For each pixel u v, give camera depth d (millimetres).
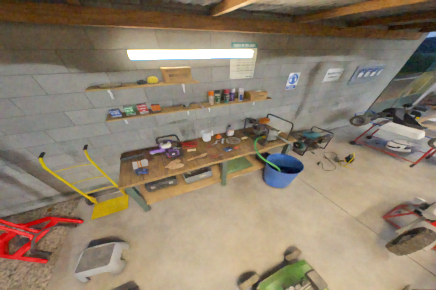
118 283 1292
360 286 1251
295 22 1600
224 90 1721
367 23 1787
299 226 1697
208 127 2179
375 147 3104
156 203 1996
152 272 1355
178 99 1718
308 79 2322
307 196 2056
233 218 1794
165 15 1164
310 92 2549
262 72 1914
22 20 926
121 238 1615
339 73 2509
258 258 1435
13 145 1391
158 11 1174
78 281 1308
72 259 1453
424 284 1255
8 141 1356
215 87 1798
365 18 1753
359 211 1847
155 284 1283
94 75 1282
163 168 1634
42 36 1033
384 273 1322
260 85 2039
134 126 1728
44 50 1079
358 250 1480
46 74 1165
